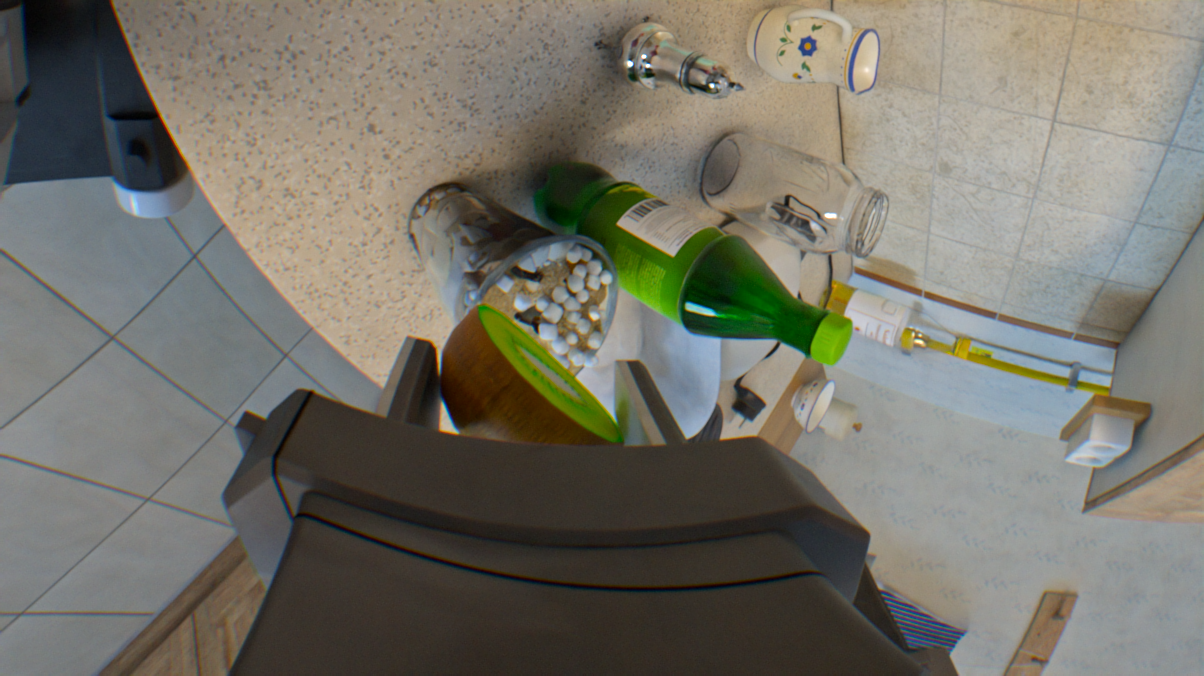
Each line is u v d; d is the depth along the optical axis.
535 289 0.183
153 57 0.057
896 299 0.987
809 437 1.133
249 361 0.292
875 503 0.958
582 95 0.329
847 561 0.059
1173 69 0.521
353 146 0.175
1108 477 0.504
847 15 0.678
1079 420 0.545
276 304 0.434
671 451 0.066
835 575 0.058
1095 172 0.626
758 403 0.587
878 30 0.668
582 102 0.329
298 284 0.127
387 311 0.182
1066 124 0.613
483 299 0.159
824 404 0.840
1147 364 0.587
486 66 0.255
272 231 0.119
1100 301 0.736
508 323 0.111
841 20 0.455
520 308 0.175
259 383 0.291
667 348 0.404
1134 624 0.492
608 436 0.092
